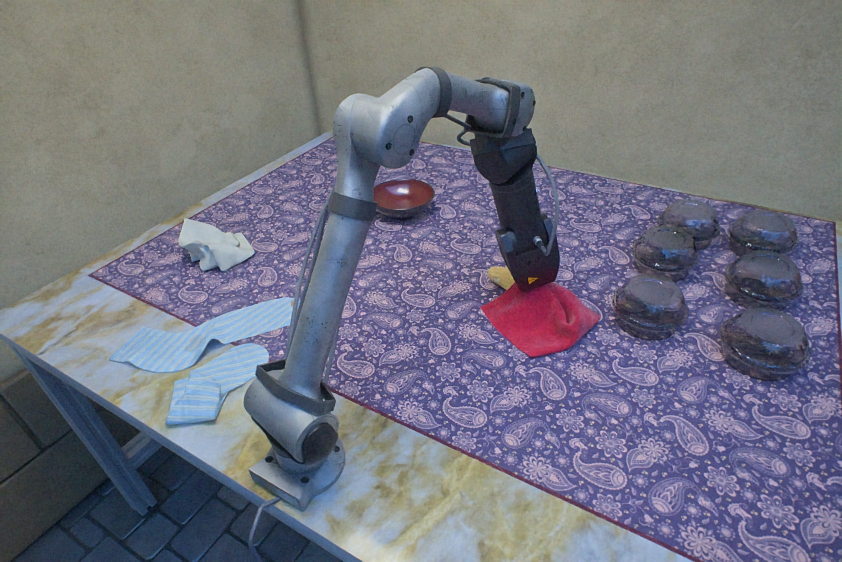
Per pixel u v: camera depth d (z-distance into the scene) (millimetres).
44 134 1095
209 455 705
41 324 940
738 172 1224
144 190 1327
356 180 545
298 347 584
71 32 1084
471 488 652
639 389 764
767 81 1098
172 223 1214
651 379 778
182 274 1045
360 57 1581
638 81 1225
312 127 1802
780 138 1143
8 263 1107
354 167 542
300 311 646
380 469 678
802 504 617
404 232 1137
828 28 1006
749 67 1101
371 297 962
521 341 851
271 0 1495
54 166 1129
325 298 566
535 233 794
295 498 623
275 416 592
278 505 644
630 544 588
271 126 1637
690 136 1233
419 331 884
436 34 1416
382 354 844
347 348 858
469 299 946
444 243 1096
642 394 757
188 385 788
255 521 617
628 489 640
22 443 1228
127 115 1233
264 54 1530
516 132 678
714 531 595
